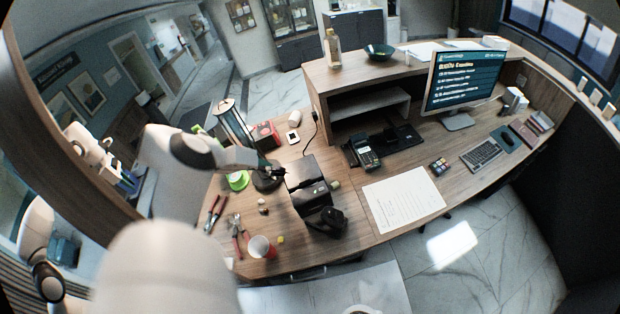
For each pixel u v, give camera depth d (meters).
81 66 1.262
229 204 0.818
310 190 0.653
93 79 1.535
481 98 0.775
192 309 0.057
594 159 0.325
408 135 0.849
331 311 0.556
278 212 0.751
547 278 0.563
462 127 0.819
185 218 0.260
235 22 2.583
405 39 3.268
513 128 0.719
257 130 0.978
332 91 0.697
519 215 0.994
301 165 0.715
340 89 0.698
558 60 1.108
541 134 0.655
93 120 1.580
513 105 0.749
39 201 0.146
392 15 2.778
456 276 0.929
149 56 3.076
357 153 0.816
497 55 0.566
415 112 0.966
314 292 0.615
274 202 0.785
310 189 0.655
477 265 0.918
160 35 3.512
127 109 2.361
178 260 0.078
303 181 0.655
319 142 0.955
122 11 1.759
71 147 0.133
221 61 5.042
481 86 0.709
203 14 7.295
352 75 0.734
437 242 1.126
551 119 0.645
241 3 2.370
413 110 0.979
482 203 1.187
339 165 0.843
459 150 0.753
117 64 2.089
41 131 0.082
